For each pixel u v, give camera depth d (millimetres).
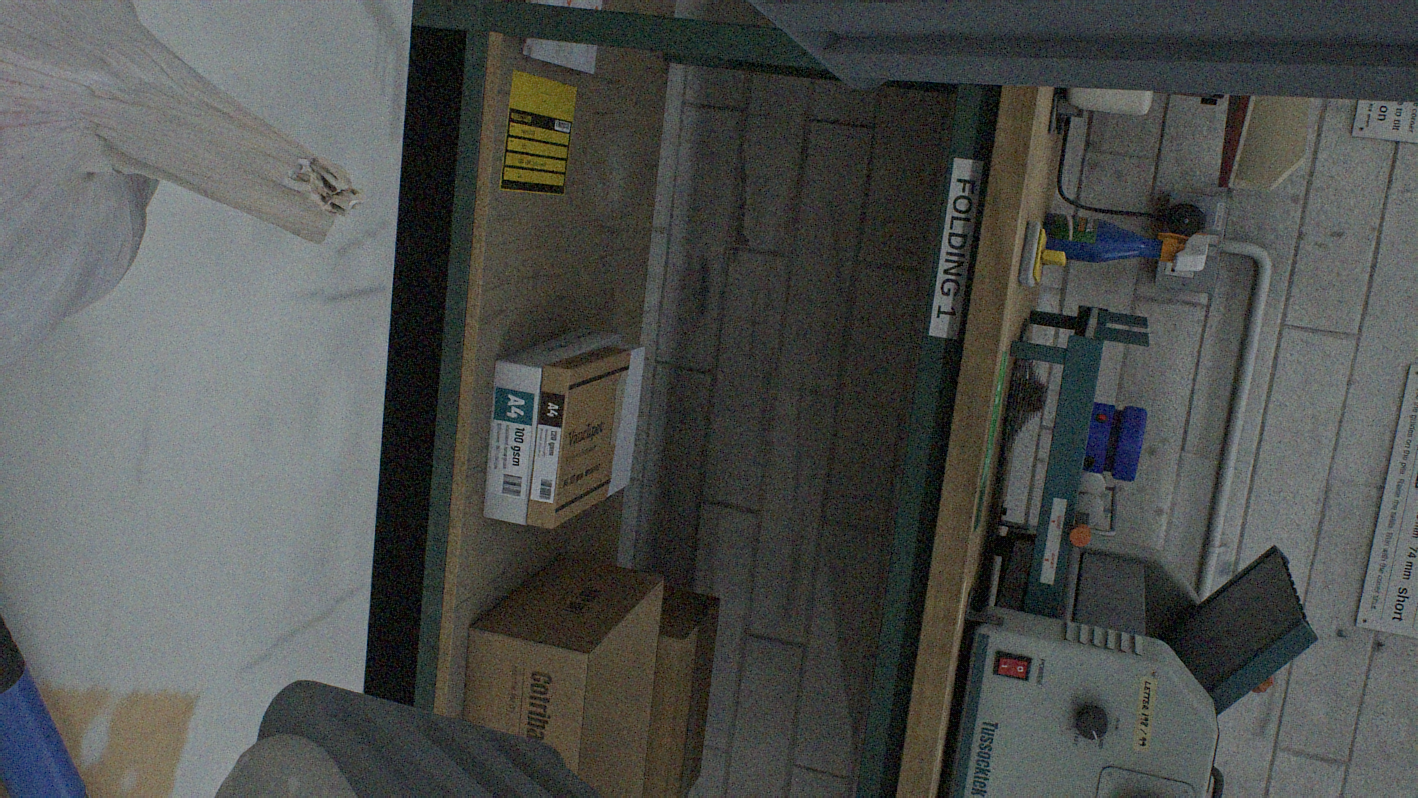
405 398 2064
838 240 2331
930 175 2274
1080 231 1960
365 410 315
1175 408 2224
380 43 296
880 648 1662
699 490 2467
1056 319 2028
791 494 2420
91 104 149
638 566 2519
